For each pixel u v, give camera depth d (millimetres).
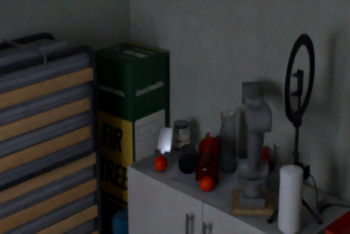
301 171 2406
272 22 2774
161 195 2836
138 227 2987
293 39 2717
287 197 2412
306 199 2683
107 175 3296
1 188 2583
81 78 2789
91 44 3240
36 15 2987
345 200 2690
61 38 3107
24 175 2695
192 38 3108
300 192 2417
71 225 2898
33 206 2734
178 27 3157
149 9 3272
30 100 2649
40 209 2762
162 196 2833
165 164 2893
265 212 2564
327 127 2684
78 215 2916
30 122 2647
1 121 2571
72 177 2875
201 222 2696
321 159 2733
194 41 3103
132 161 3154
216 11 2975
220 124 3088
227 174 2878
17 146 2645
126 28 3381
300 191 2416
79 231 2961
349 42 2542
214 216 2637
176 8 3143
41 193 2772
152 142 3235
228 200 2675
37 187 2730
